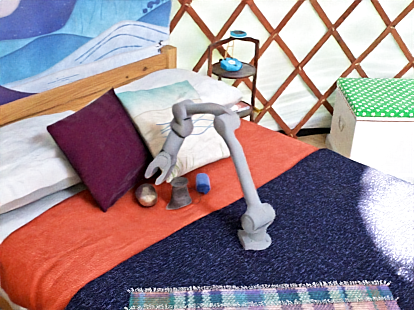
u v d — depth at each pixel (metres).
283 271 1.955
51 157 2.244
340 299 1.837
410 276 1.952
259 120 3.918
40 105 2.677
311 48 3.858
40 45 2.634
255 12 3.533
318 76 3.978
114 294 1.835
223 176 2.491
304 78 3.906
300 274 1.944
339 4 3.755
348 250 2.063
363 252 2.056
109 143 2.277
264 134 2.842
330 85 4.042
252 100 3.529
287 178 2.468
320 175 2.506
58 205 2.265
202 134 2.512
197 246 2.057
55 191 2.285
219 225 2.167
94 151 2.220
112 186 2.250
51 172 2.225
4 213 2.228
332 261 2.008
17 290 1.993
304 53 3.864
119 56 3.014
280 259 2.009
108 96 2.390
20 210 2.249
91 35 2.821
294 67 3.891
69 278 1.913
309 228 2.170
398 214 2.268
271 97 3.931
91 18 2.780
